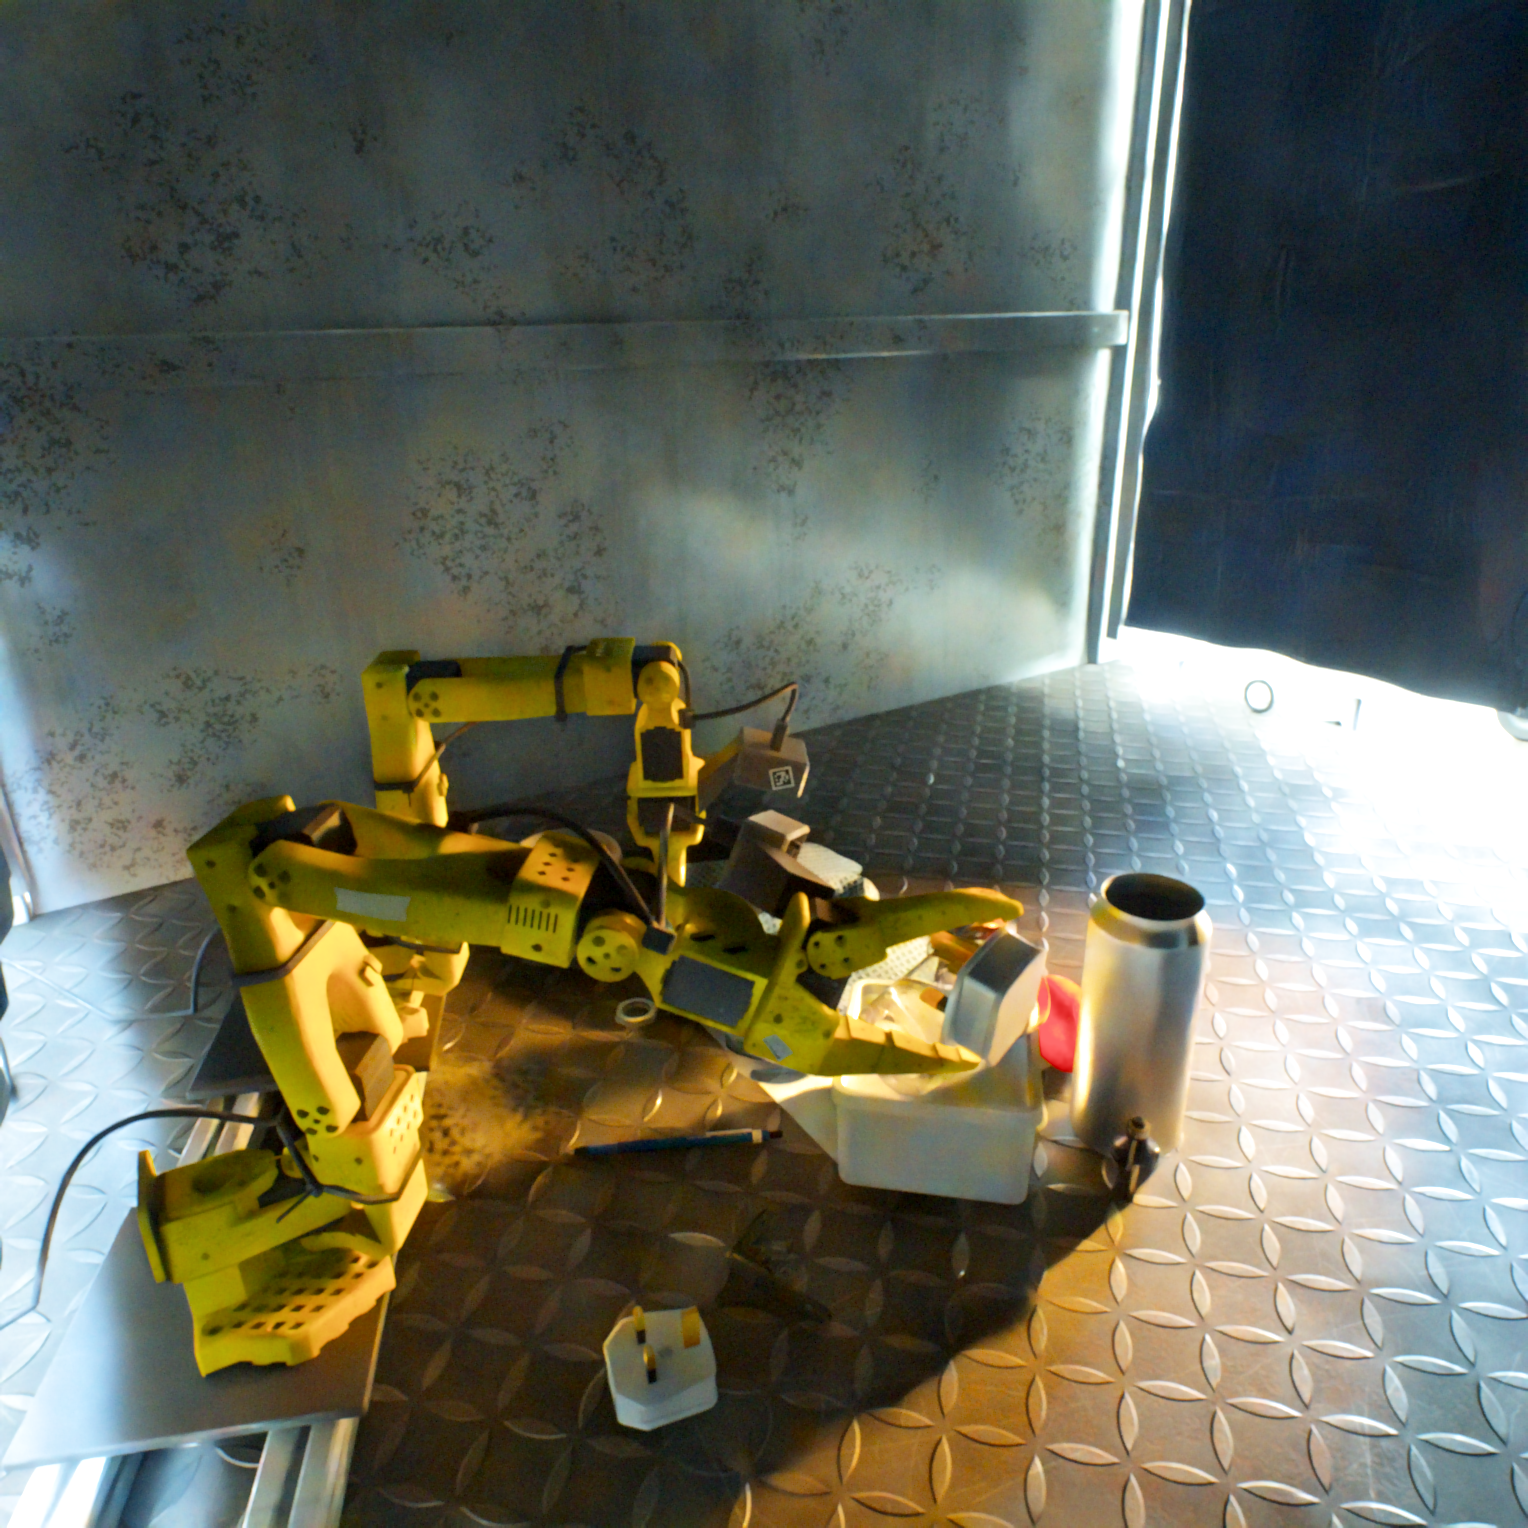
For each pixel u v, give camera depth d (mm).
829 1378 532
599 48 988
